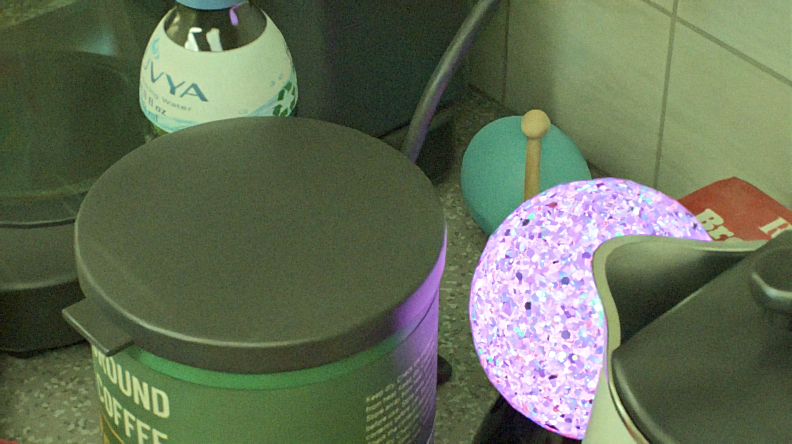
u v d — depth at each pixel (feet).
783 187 2.931
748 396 1.782
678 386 1.799
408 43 2.978
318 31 2.874
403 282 2.250
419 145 2.680
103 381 2.363
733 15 2.867
